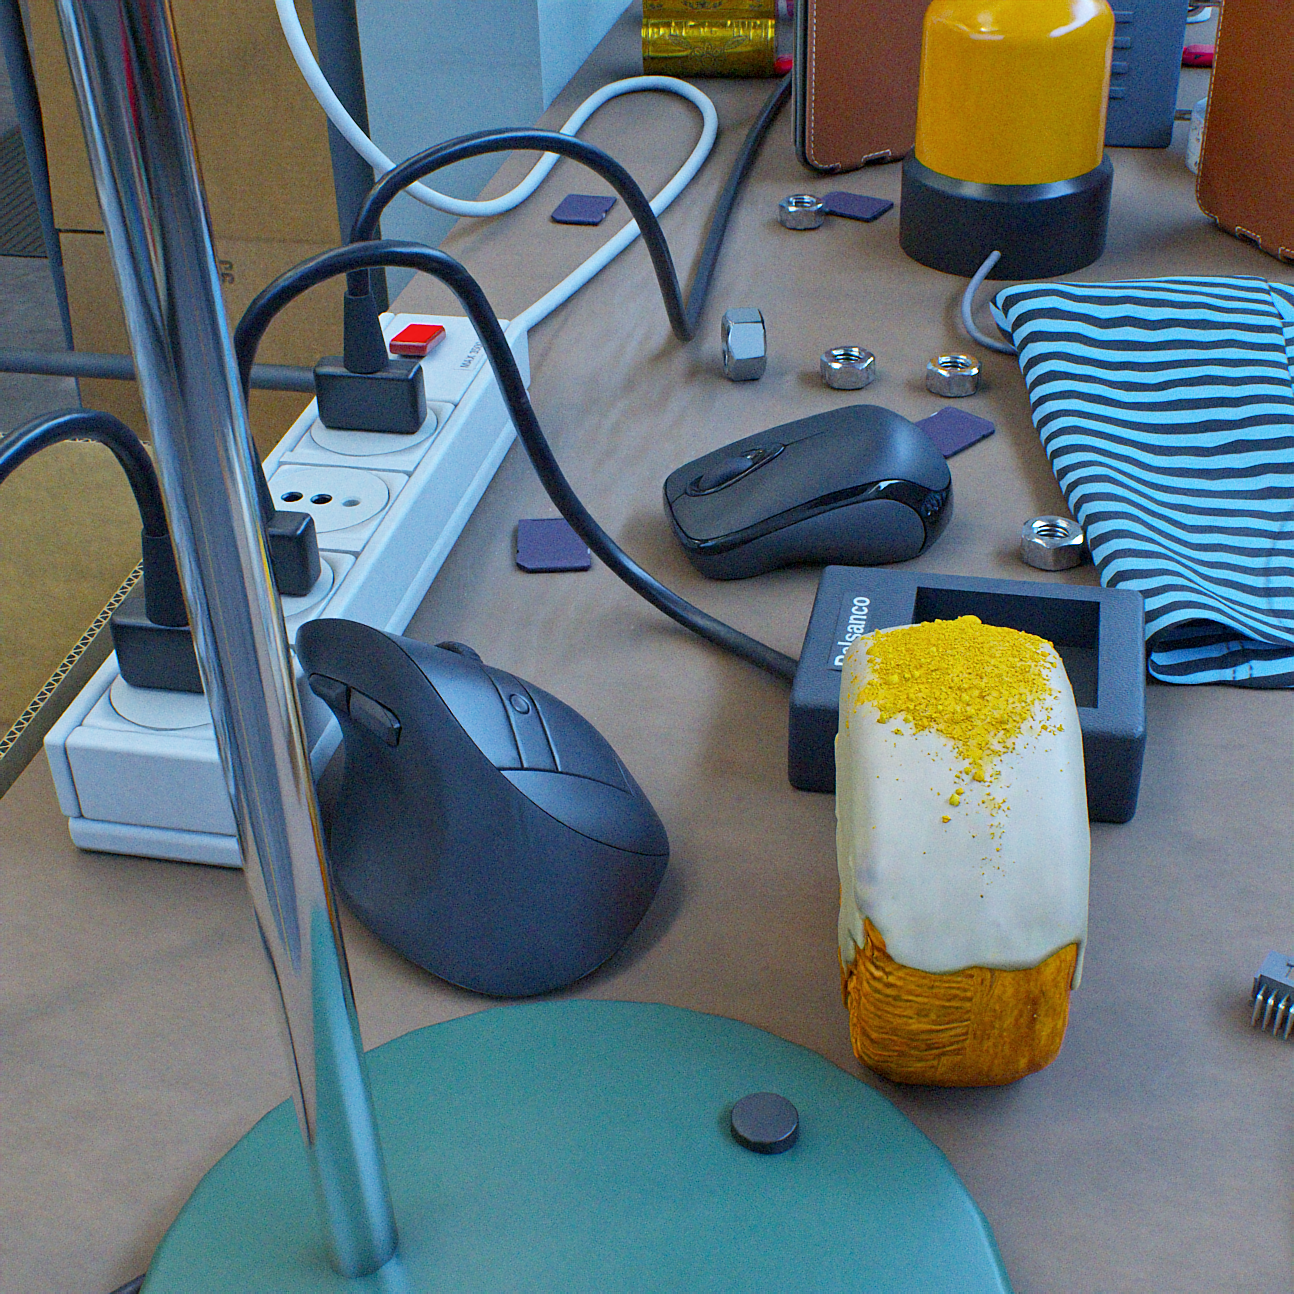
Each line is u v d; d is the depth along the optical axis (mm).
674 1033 412
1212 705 538
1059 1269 379
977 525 626
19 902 483
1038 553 599
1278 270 796
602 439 687
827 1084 399
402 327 683
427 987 452
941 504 603
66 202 1949
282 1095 425
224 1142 414
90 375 1824
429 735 446
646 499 648
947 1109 415
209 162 1898
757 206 878
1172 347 691
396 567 566
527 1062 403
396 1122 389
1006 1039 392
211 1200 378
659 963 456
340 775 523
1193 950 454
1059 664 407
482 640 578
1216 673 546
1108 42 765
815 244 837
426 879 450
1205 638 560
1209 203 832
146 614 481
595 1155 374
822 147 893
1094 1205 392
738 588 598
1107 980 447
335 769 526
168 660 485
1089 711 486
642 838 465
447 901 446
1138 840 489
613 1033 411
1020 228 783
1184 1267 378
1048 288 713
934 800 379
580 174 922
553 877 445
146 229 241
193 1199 380
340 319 1938
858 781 388
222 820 480
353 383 603
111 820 488
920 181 798
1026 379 692
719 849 491
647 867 463
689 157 937
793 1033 436
